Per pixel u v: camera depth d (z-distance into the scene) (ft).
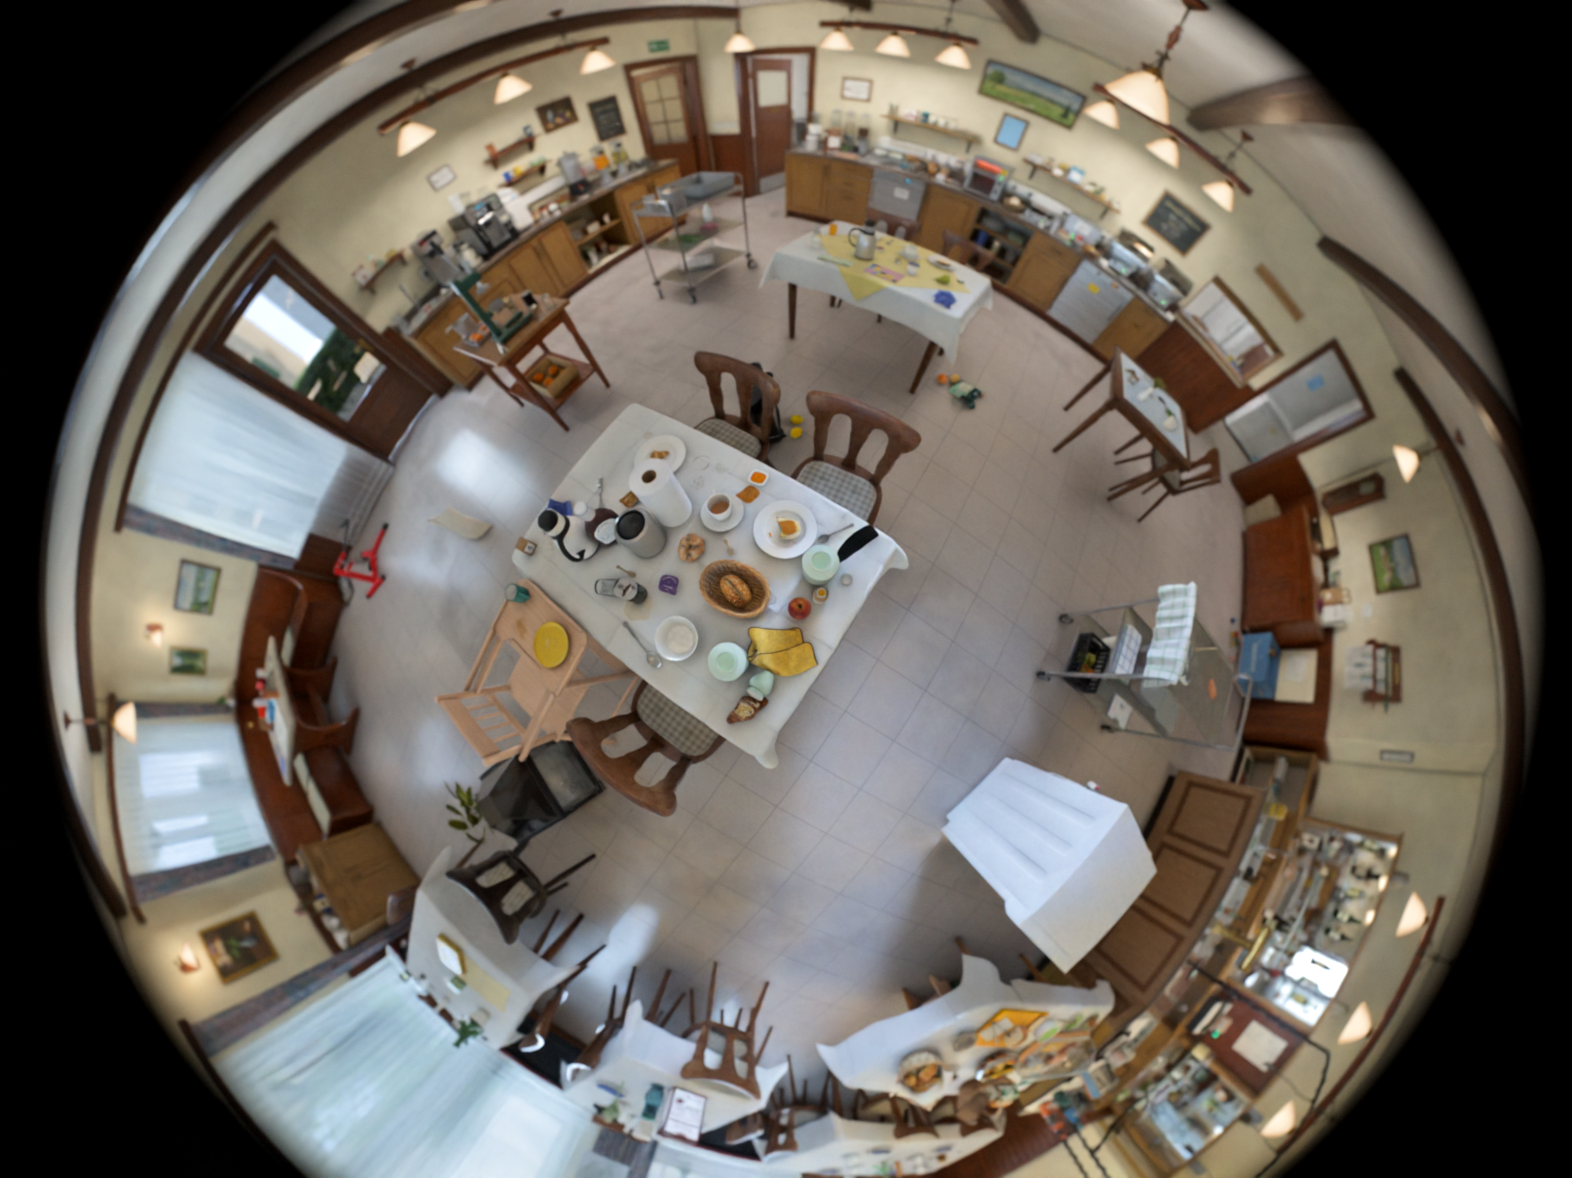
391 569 5.885
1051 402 6.630
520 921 2.789
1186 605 2.671
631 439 3.560
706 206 5.183
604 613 3.248
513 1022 2.130
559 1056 3.077
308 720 4.319
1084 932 2.235
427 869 4.622
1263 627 4.753
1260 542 5.327
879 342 6.759
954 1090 1.946
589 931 4.680
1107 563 5.947
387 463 6.152
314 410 3.131
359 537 6.075
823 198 6.856
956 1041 2.160
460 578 5.833
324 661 5.327
